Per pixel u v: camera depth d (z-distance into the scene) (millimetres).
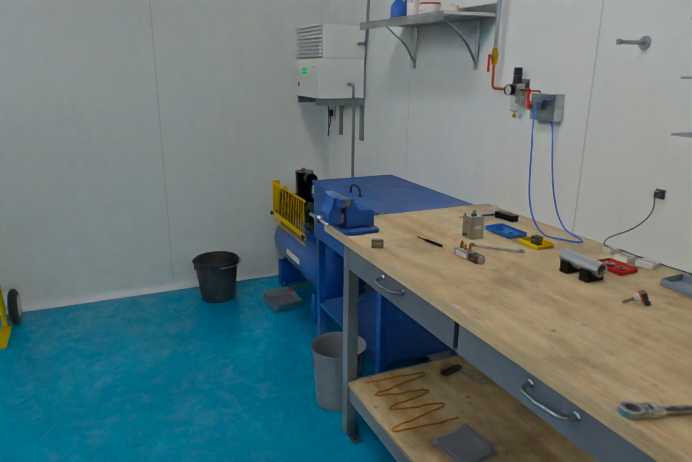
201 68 3402
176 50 3316
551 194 1999
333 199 1847
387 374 2215
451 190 2564
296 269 3783
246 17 3434
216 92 3476
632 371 1042
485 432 1870
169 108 3385
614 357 1092
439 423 1914
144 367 2714
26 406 2395
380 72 3061
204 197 3617
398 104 2920
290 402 2446
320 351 2489
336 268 3044
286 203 3534
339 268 3047
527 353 1104
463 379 2187
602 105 1760
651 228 1649
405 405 2013
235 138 3601
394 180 2824
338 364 2300
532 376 1178
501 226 1982
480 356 1340
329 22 3614
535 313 1285
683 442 845
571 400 1007
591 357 1091
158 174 3459
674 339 1169
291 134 3752
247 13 3431
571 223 1929
